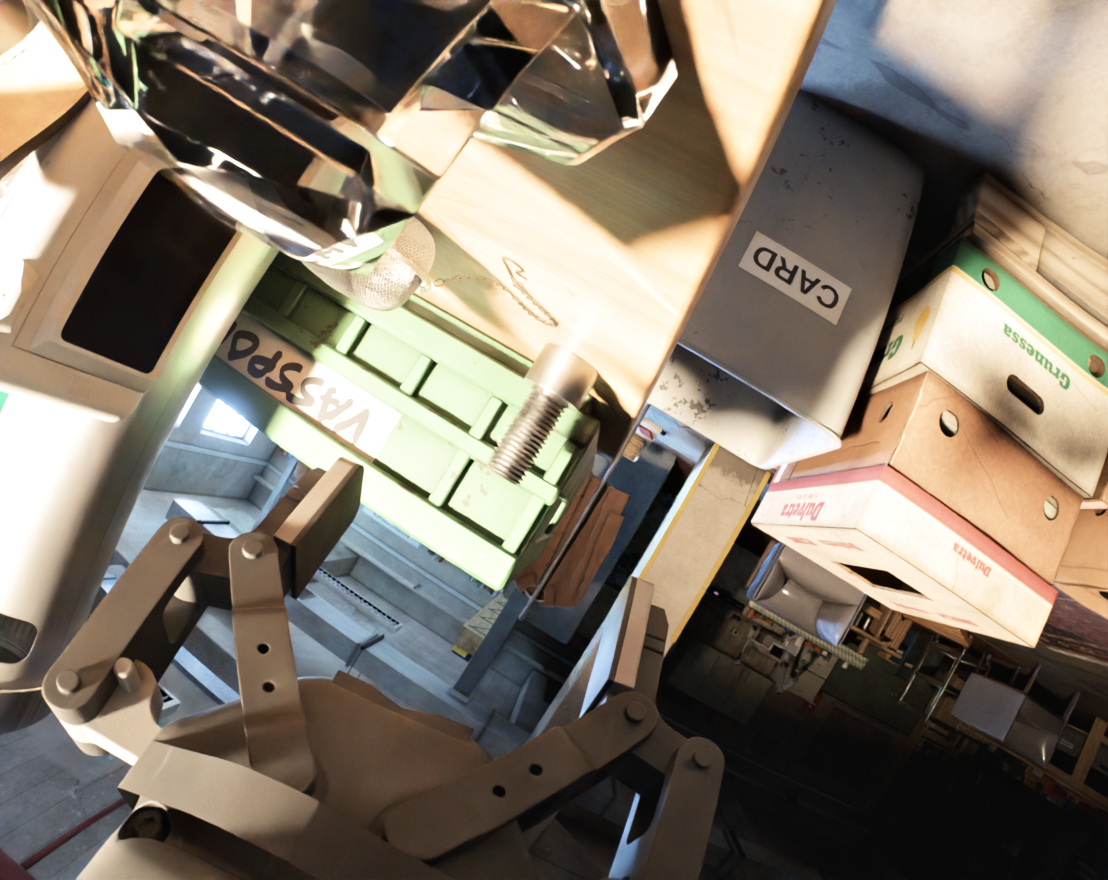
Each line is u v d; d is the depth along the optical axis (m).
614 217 0.145
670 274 0.157
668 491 8.091
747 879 4.547
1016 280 0.818
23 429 0.254
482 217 0.194
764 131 0.087
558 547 3.730
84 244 0.140
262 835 0.077
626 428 0.411
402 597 8.963
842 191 0.925
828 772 8.086
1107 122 0.631
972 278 0.815
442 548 0.349
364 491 0.357
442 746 0.119
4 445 0.254
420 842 0.094
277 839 0.077
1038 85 0.638
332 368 0.370
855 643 8.082
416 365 0.367
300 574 0.157
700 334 0.892
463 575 8.953
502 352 0.376
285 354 0.380
